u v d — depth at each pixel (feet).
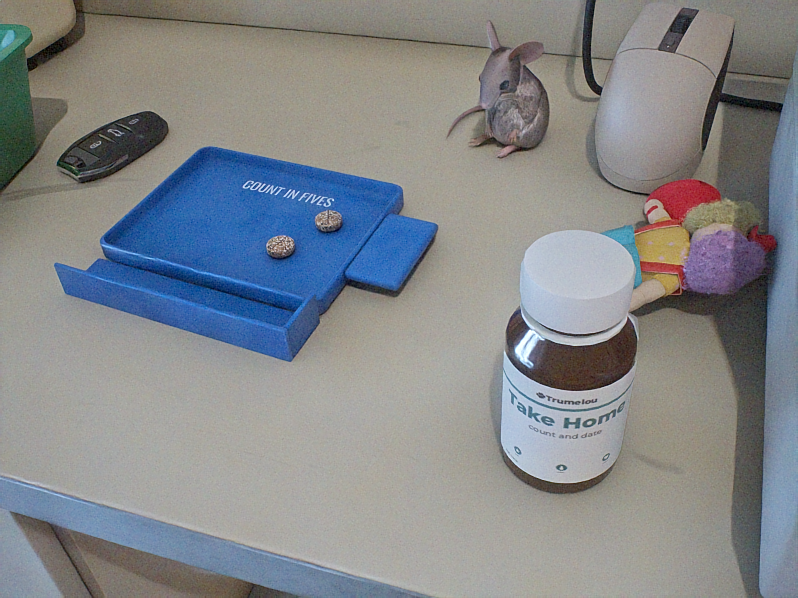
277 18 2.411
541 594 1.100
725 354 1.398
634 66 1.661
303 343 1.463
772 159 1.676
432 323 1.491
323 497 1.232
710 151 1.848
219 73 2.249
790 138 1.467
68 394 1.411
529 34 2.207
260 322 1.410
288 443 1.310
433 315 1.506
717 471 1.227
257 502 1.232
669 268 1.410
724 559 1.121
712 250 1.370
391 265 1.543
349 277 1.539
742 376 1.360
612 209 1.709
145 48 2.393
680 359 1.395
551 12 2.150
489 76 1.723
